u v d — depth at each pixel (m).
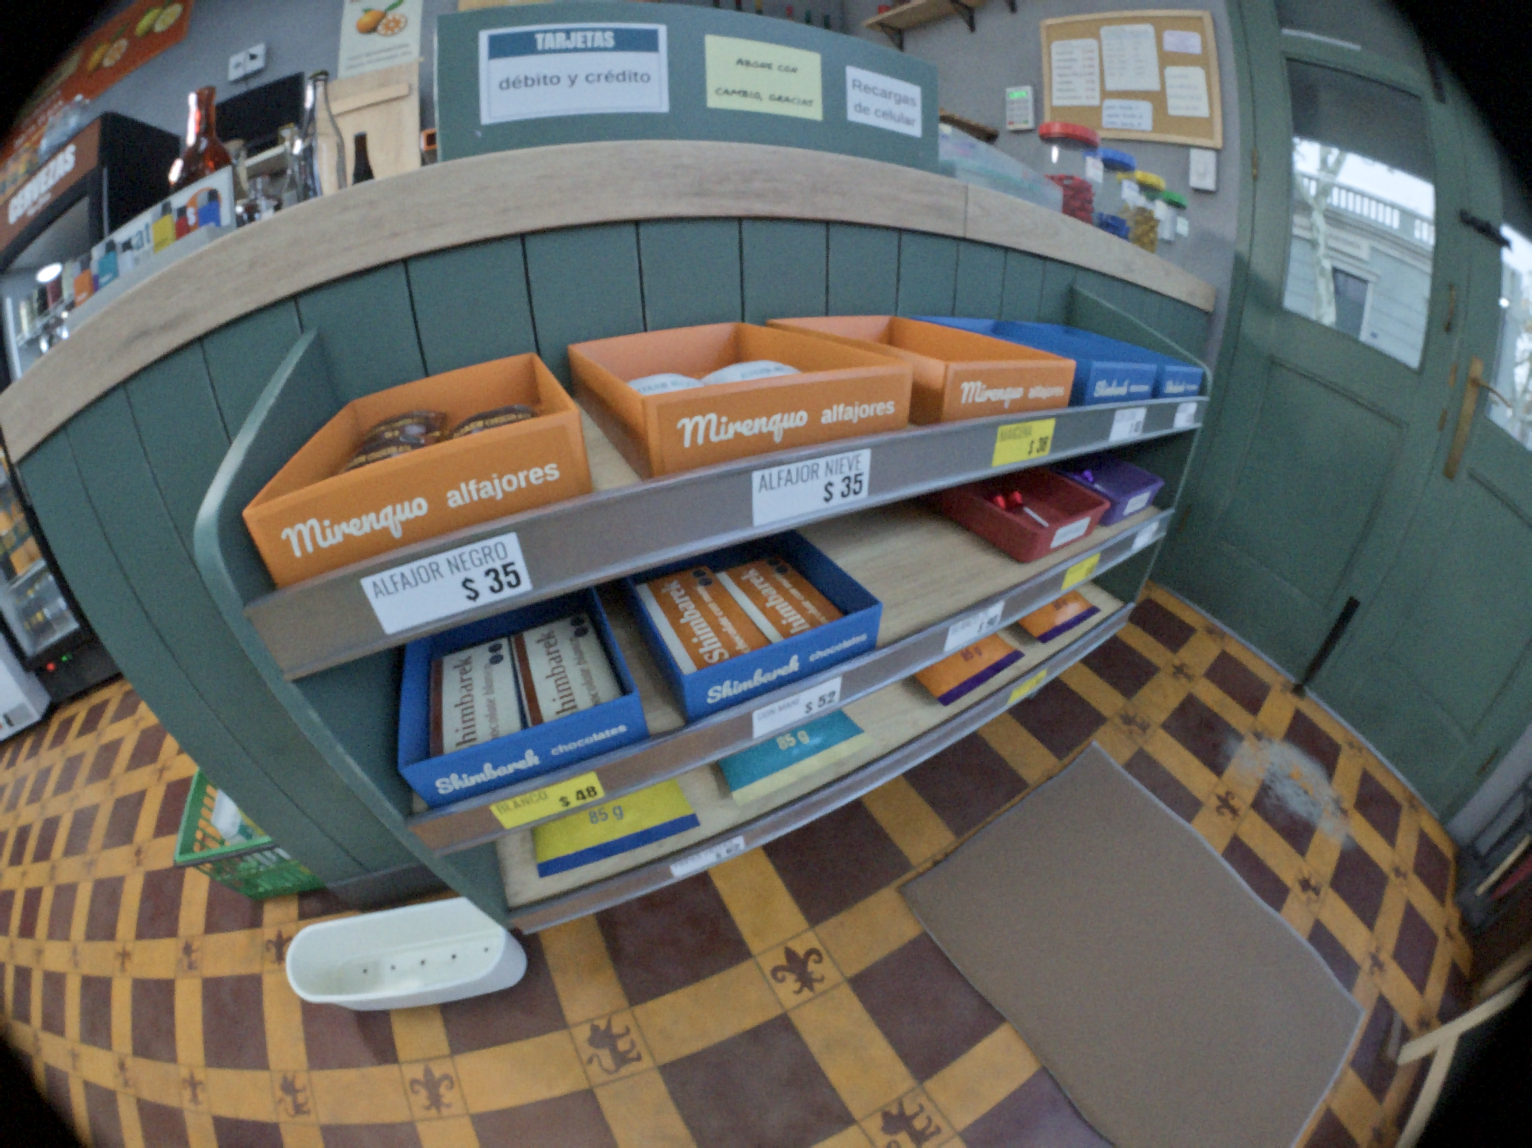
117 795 0.636
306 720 0.202
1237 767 0.785
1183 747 0.862
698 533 0.258
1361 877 0.450
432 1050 0.463
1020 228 0.524
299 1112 0.288
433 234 0.293
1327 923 0.422
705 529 0.259
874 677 0.409
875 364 0.304
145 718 0.885
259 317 0.254
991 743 0.945
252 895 0.572
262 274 0.233
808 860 0.774
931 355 0.488
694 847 0.440
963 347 0.446
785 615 0.430
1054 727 0.960
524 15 0.228
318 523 0.174
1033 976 0.556
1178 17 0.438
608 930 0.672
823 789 0.489
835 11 1.383
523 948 0.632
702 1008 0.574
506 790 0.293
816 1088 0.470
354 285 0.288
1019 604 0.474
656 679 0.393
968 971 0.583
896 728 0.563
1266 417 0.887
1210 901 0.568
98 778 0.646
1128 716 0.957
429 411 0.338
